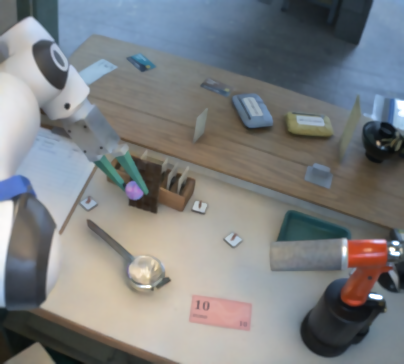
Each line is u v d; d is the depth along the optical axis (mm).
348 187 1324
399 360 1052
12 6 1166
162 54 1606
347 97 3235
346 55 3581
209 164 1314
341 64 3486
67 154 1327
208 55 3329
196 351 1022
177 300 1096
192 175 1340
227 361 1015
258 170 1322
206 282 1135
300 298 1136
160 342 1025
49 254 464
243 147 1371
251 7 3852
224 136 1389
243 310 1098
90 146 956
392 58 3668
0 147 477
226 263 1175
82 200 1234
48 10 1208
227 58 3333
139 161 1128
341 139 1407
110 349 1445
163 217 1239
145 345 1017
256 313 1098
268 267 1181
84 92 898
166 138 1356
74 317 1035
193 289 1119
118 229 1198
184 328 1054
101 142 936
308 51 3535
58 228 1172
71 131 946
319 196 1290
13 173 509
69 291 1074
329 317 964
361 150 1428
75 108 901
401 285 1181
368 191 1325
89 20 3456
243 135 1402
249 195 1319
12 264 441
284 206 1310
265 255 1203
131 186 1017
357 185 1334
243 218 1268
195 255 1179
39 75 754
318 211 1312
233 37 3518
